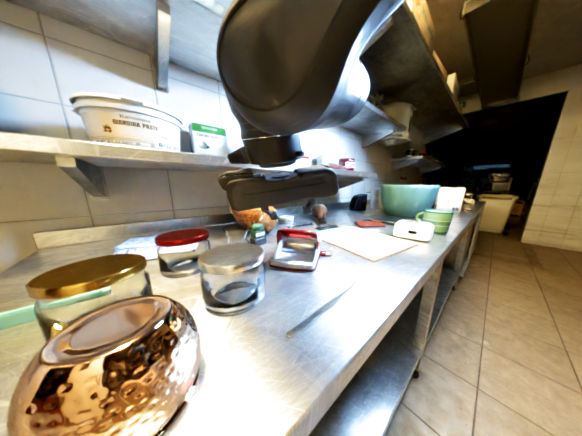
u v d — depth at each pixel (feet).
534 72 7.650
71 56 1.482
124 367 0.335
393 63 3.303
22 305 0.813
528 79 8.058
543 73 7.711
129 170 1.831
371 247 1.588
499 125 14.926
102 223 1.770
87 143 1.020
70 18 1.381
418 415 2.137
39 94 1.414
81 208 1.663
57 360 0.318
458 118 5.940
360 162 4.723
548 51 6.460
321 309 0.778
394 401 1.831
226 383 0.503
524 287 4.889
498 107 8.930
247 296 0.895
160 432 0.395
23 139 0.884
